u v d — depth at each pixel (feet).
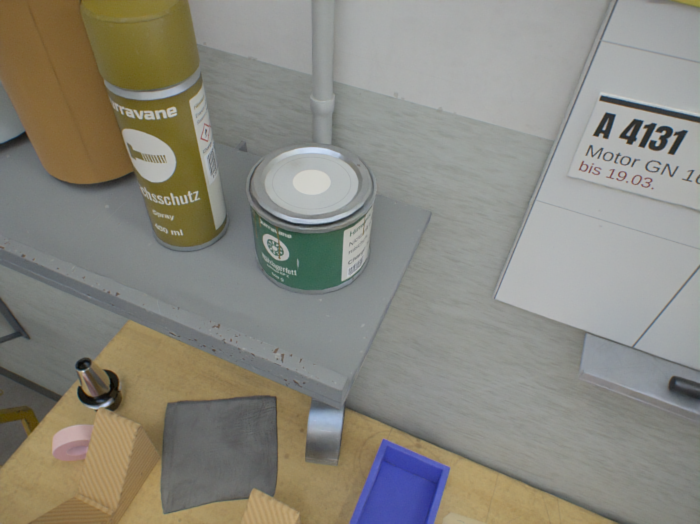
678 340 1.679
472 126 1.497
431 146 1.599
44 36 1.271
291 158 1.391
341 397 1.200
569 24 1.216
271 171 1.354
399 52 1.431
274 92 1.698
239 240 1.535
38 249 1.482
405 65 1.450
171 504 2.617
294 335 1.333
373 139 1.668
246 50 1.629
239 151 1.800
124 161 1.607
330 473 2.759
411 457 2.599
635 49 1.160
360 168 1.361
